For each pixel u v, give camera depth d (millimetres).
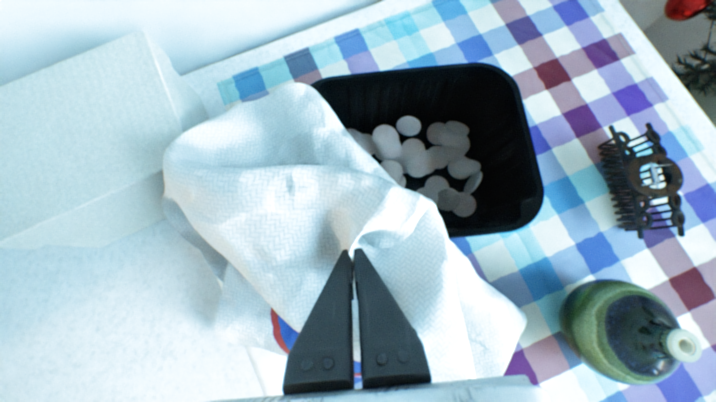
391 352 107
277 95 227
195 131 204
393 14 345
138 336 272
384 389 101
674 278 272
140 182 214
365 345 111
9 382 266
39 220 206
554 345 262
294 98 218
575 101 314
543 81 320
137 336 272
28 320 278
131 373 266
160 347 270
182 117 231
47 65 285
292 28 359
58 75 232
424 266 172
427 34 336
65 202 208
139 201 236
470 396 89
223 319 244
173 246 290
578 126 308
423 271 171
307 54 334
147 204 255
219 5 298
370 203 155
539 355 261
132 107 224
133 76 230
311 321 123
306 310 173
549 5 342
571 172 297
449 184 296
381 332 115
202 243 257
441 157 295
